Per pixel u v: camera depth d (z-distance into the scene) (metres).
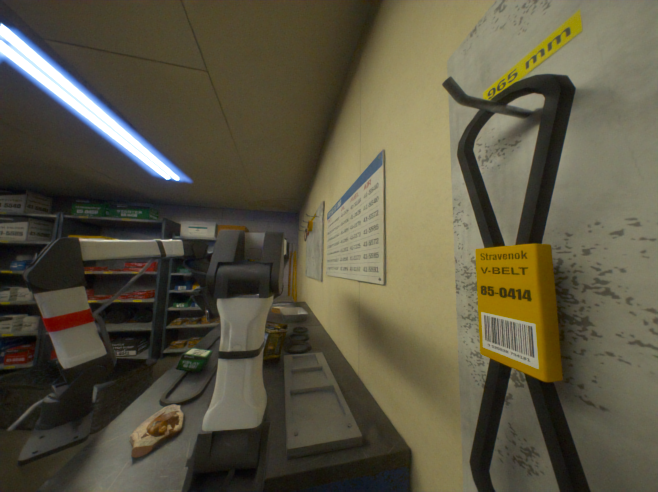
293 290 2.751
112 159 1.556
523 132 0.184
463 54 0.252
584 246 0.144
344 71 0.836
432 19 0.345
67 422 0.382
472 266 0.227
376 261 0.493
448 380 0.280
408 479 0.342
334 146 1.004
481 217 0.183
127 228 2.547
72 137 1.293
